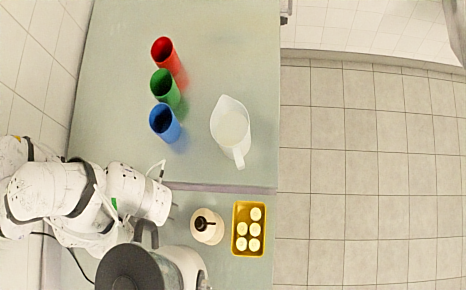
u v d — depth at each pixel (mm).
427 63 1777
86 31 1152
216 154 984
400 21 1499
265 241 919
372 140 1816
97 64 1103
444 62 1735
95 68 1102
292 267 1749
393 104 1836
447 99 1790
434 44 1600
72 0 1035
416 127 1790
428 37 1559
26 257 839
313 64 1948
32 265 865
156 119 972
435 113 1786
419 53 1715
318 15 1584
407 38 1614
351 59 1898
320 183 1813
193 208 963
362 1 1429
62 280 974
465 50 1023
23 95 826
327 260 1729
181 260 801
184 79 1043
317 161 1838
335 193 1791
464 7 993
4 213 505
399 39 1639
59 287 964
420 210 1698
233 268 916
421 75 1843
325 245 1746
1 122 736
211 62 1042
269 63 1016
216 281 915
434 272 1616
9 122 770
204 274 860
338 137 1847
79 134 1061
